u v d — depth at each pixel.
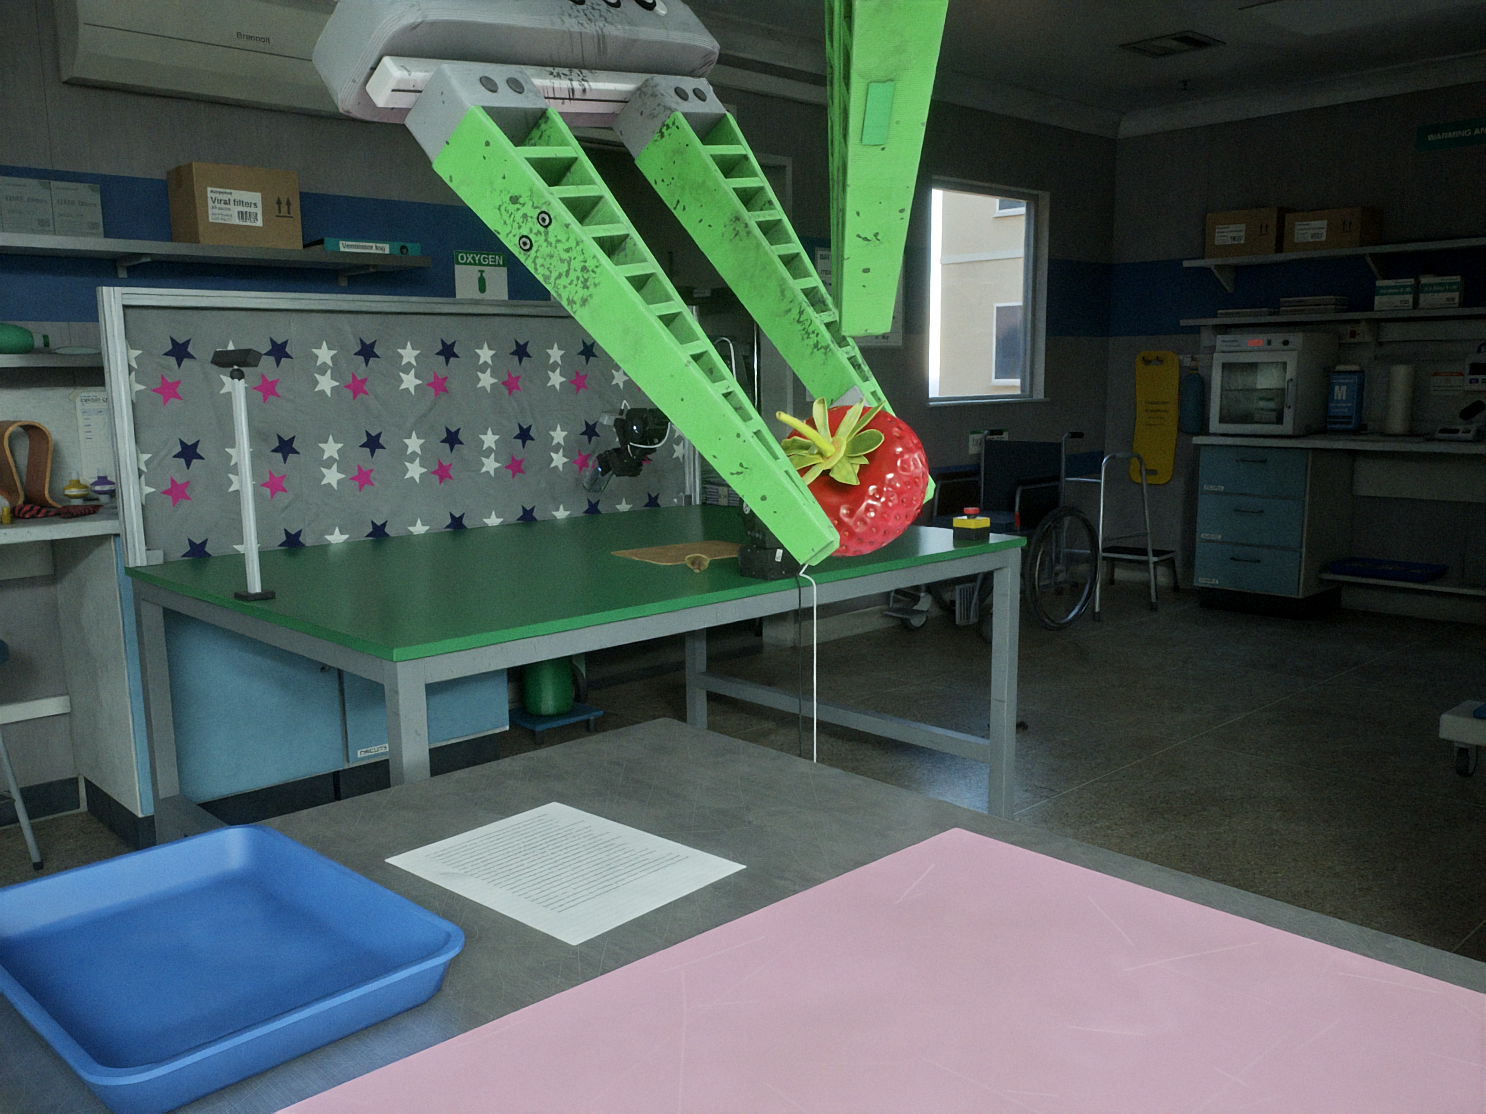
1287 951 0.755
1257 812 3.445
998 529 5.587
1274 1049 0.647
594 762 1.150
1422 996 0.699
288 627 2.309
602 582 2.629
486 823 0.998
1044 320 6.659
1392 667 5.055
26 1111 0.614
